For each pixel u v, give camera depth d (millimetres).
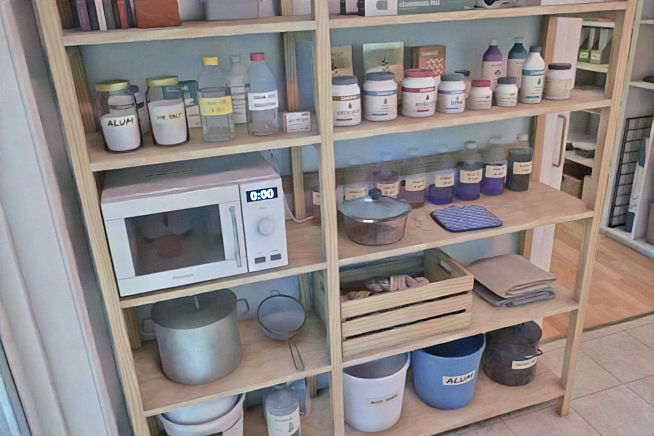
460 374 1969
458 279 1771
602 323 2739
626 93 3281
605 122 1723
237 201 1414
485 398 2098
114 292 1394
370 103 1525
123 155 1318
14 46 1095
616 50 1640
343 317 1678
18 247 1227
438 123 1521
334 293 1611
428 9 1435
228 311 1634
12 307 1230
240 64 1549
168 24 1307
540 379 2185
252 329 1903
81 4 1239
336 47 1627
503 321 1887
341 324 1687
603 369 2422
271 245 1490
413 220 1816
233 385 1636
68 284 1293
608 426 2115
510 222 1770
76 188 1634
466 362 1950
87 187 1281
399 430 1966
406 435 1943
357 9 1515
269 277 1524
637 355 2501
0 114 1123
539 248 2305
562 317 2804
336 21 1331
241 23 1328
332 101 1476
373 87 1504
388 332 1756
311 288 2025
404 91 1554
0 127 1131
